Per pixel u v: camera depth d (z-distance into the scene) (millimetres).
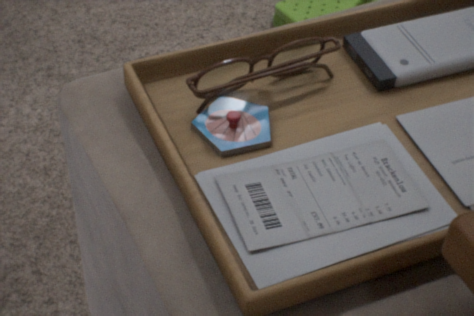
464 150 664
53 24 1393
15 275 1030
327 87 717
